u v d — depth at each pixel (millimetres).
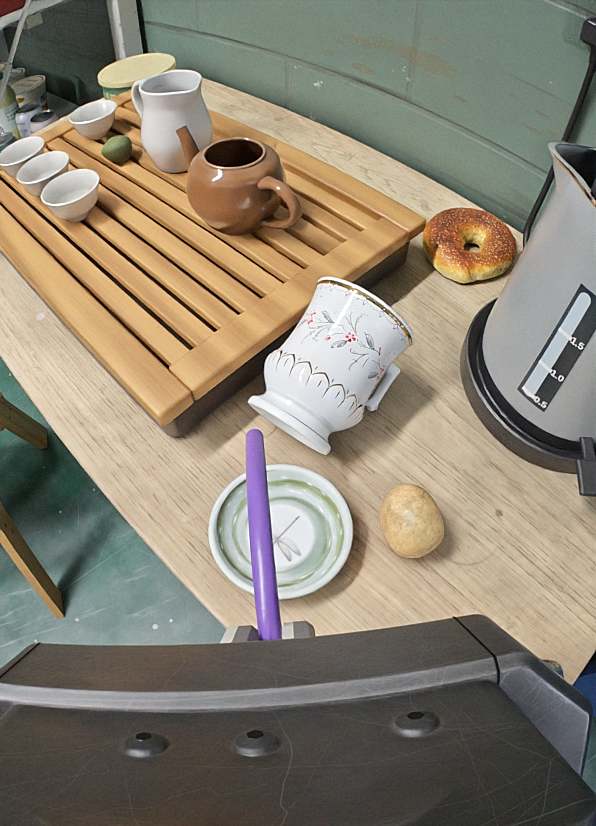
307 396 364
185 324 414
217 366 390
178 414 385
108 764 57
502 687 75
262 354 433
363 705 72
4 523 862
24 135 957
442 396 448
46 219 563
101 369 459
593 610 356
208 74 758
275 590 152
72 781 52
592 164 313
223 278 439
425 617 359
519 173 517
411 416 438
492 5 384
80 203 452
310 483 390
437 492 406
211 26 666
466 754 55
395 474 413
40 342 475
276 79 671
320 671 81
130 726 68
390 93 562
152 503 400
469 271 499
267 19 591
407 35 481
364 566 378
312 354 366
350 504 401
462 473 414
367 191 495
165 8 693
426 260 529
